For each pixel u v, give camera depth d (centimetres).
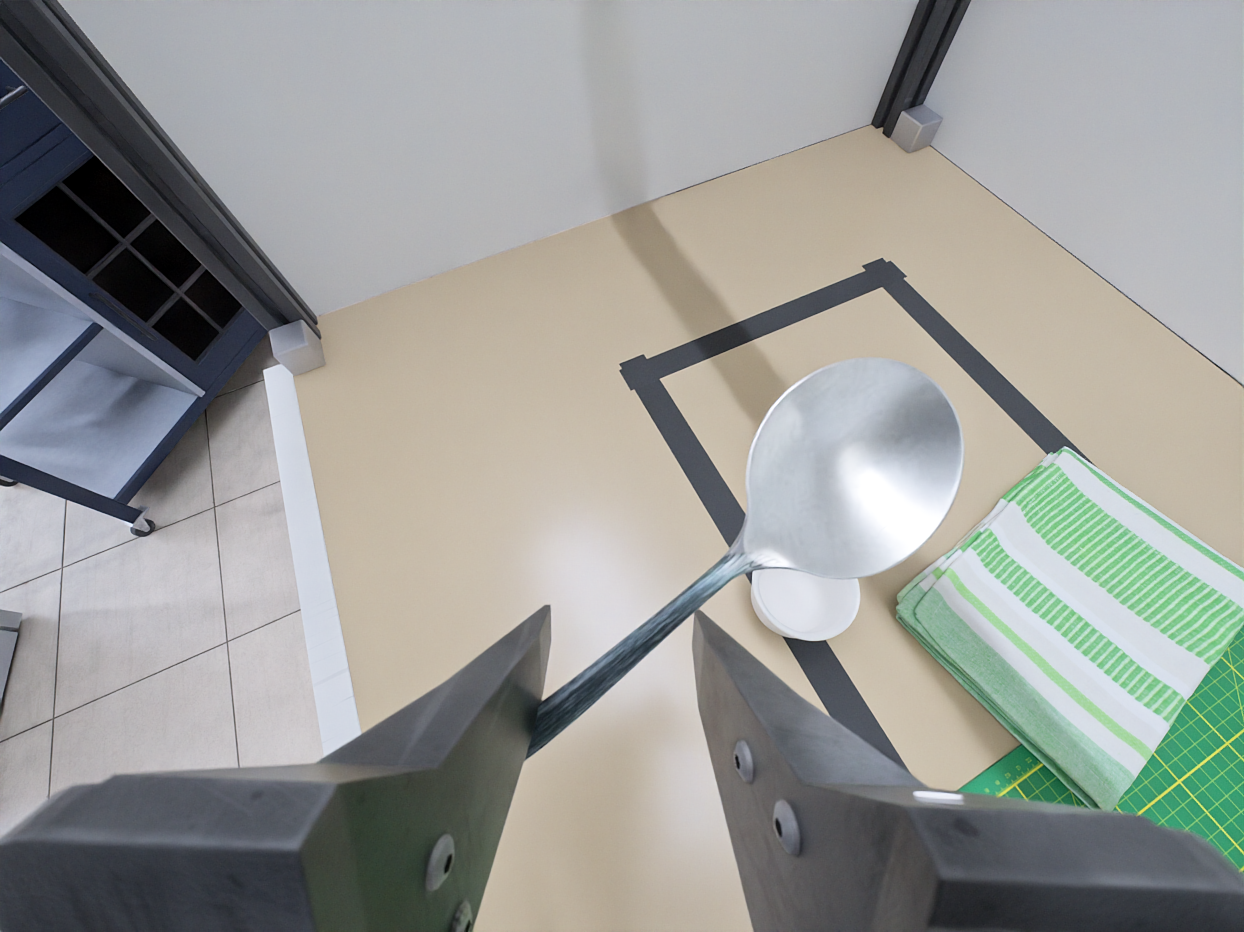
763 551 11.0
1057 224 57.5
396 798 5.5
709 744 10.1
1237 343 47.7
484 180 53.7
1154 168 48.2
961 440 11.1
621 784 36.0
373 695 39.5
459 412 51.3
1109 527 41.1
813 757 6.8
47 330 112.0
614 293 57.9
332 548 45.2
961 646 37.6
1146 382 49.2
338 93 42.4
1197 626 37.4
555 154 54.7
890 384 11.3
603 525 45.0
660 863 33.9
